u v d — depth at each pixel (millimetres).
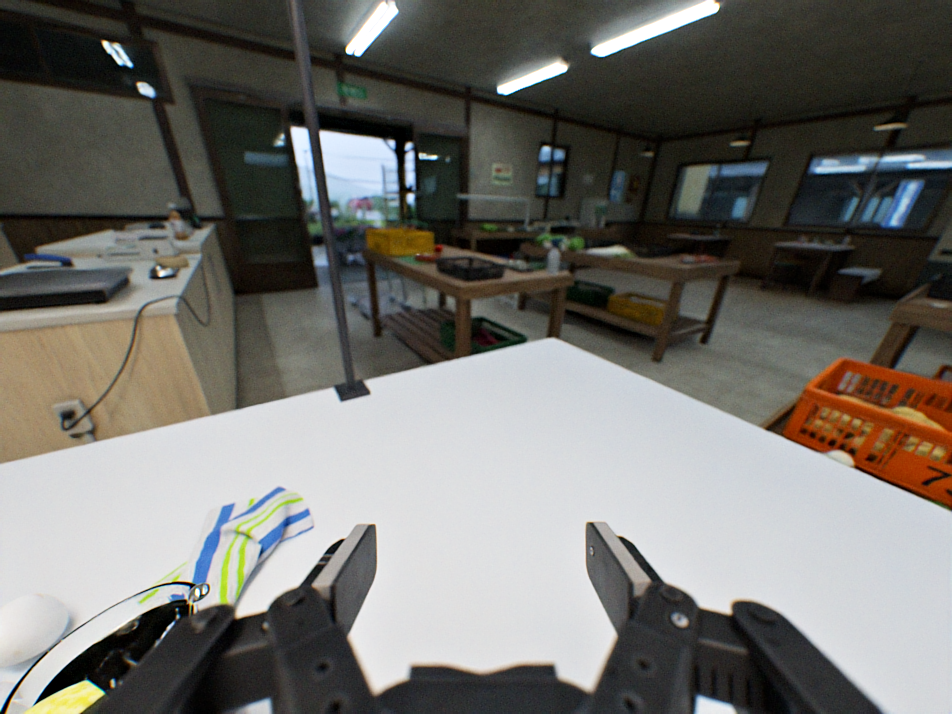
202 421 587
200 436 550
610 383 764
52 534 384
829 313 4283
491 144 5365
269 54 3610
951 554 395
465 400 678
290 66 3739
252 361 2501
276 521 385
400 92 4412
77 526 394
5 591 327
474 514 426
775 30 3145
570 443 562
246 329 3119
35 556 360
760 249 6355
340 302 604
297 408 633
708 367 2648
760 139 6028
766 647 71
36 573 344
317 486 460
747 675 76
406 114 4545
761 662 71
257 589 336
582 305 3489
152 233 2501
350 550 110
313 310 3733
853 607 337
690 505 450
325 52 3858
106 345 975
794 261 5681
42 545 371
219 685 77
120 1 2976
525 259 3725
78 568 350
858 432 771
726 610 331
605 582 110
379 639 300
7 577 339
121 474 470
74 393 975
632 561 103
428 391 706
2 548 367
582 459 527
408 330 2636
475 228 5763
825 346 3165
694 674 80
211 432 560
